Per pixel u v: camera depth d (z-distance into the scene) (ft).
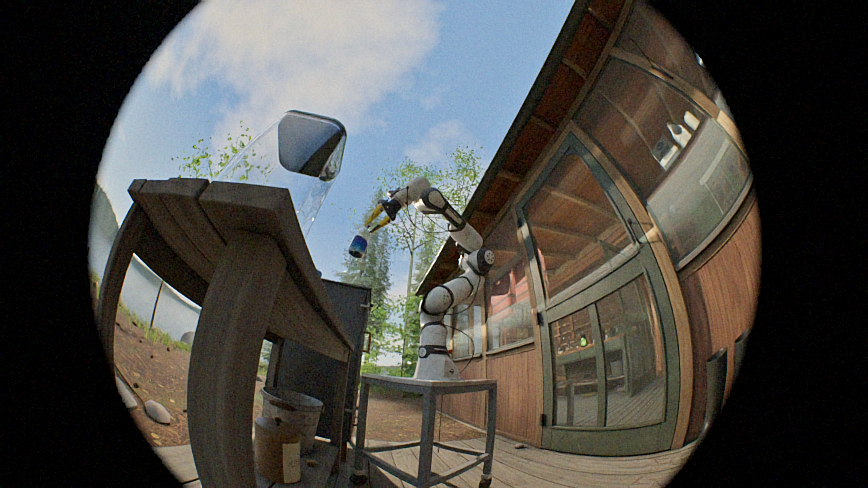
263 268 0.416
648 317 5.305
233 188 0.380
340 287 3.734
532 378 3.823
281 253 0.507
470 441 3.731
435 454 2.935
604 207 7.338
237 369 0.285
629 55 1.268
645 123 3.374
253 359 0.361
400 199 3.059
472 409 5.750
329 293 3.615
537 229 8.232
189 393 0.168
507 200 7.174
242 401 0.273
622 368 5.209
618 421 2.212
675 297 1.253
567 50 2.496
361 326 3.478
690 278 1.076
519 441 3.224
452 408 7.155
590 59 2.462
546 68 2.992
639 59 1.076
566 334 10.375
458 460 2.595
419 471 1.179
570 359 7.976
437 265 10.551
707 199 2.260
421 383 1.733
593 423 2.863
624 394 4.115
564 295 11.449
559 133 4.202
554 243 9.821
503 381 4.802
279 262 0.501
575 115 3.573
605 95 3.028
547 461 1.856
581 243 9.959
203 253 0.603
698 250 0.945
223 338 0.285
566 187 6.507
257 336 0.392
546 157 4.781
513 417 3.841
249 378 0.328
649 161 4.642
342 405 2.264
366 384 2.303
